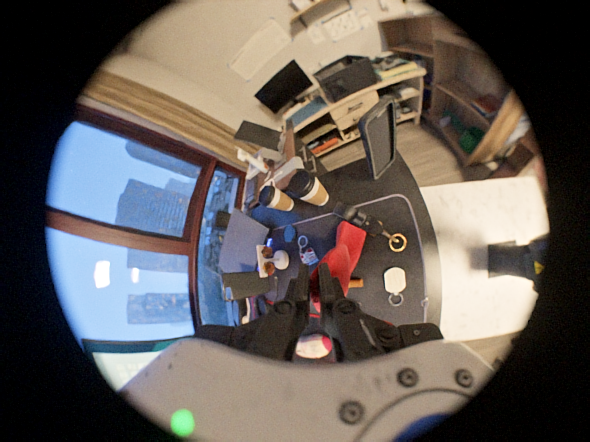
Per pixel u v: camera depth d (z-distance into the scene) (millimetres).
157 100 236
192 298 448
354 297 204
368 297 187
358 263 220
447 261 126
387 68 281
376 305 172
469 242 96
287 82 674
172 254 444
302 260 306
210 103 670
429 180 563
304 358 212
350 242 213
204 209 672
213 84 589
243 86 712
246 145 881
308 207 339
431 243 137
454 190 131
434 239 134
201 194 606
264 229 383
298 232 339
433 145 524
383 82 368
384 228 202
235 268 429
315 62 544
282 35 287
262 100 825
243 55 408
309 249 301
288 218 380
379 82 387
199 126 526
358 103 570
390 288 161
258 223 396
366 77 375
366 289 195
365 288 197
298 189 232
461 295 81
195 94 526
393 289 157
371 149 149
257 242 391
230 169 893
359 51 369
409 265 155
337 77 414
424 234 149
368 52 354
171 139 434
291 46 392
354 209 240
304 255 306
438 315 87
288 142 565
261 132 529
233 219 453
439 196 158
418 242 153
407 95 401
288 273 329
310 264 288
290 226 356
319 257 281
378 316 161
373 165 183
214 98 703
